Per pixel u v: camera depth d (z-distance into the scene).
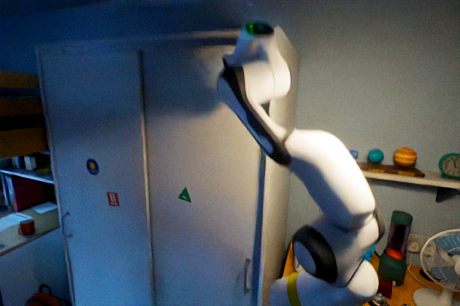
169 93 0.983
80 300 1.473
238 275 1.036
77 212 1.313
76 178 1.260
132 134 1.062
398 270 1.132
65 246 1.402
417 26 1.121
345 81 1.274
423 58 1.137
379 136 1.266
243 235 0.987
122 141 1.092
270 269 1.094
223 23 1.449
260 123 0.488
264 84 0.531
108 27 1.763
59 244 1.935
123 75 1.017
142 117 1.033
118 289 1.315
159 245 1.173
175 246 1.136
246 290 1.012
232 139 0.921
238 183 0.949
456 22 1.070
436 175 1.149
